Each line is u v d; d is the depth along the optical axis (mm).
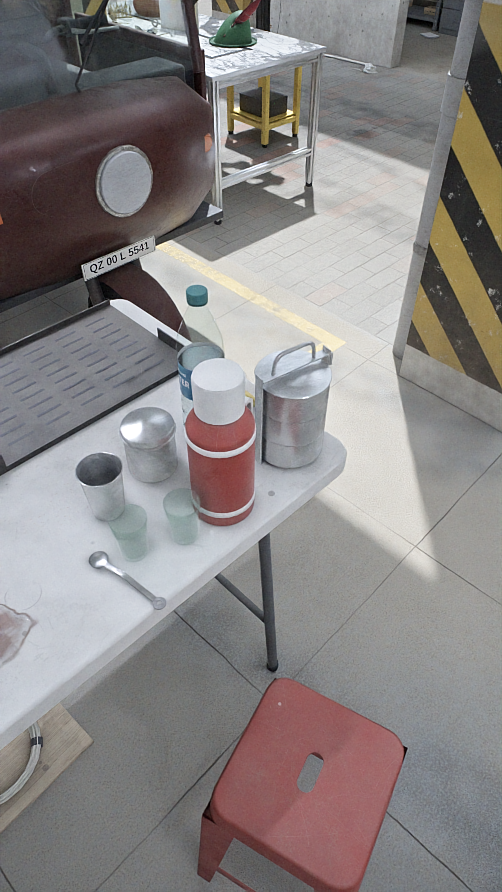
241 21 3075
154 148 1751
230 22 3091
